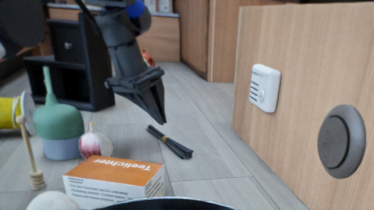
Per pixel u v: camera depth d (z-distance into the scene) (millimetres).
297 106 491
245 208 474
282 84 532
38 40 356
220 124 844
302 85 472
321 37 416
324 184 440
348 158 368
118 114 857
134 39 589
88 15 474
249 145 709
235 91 768
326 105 419
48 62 831
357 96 361
